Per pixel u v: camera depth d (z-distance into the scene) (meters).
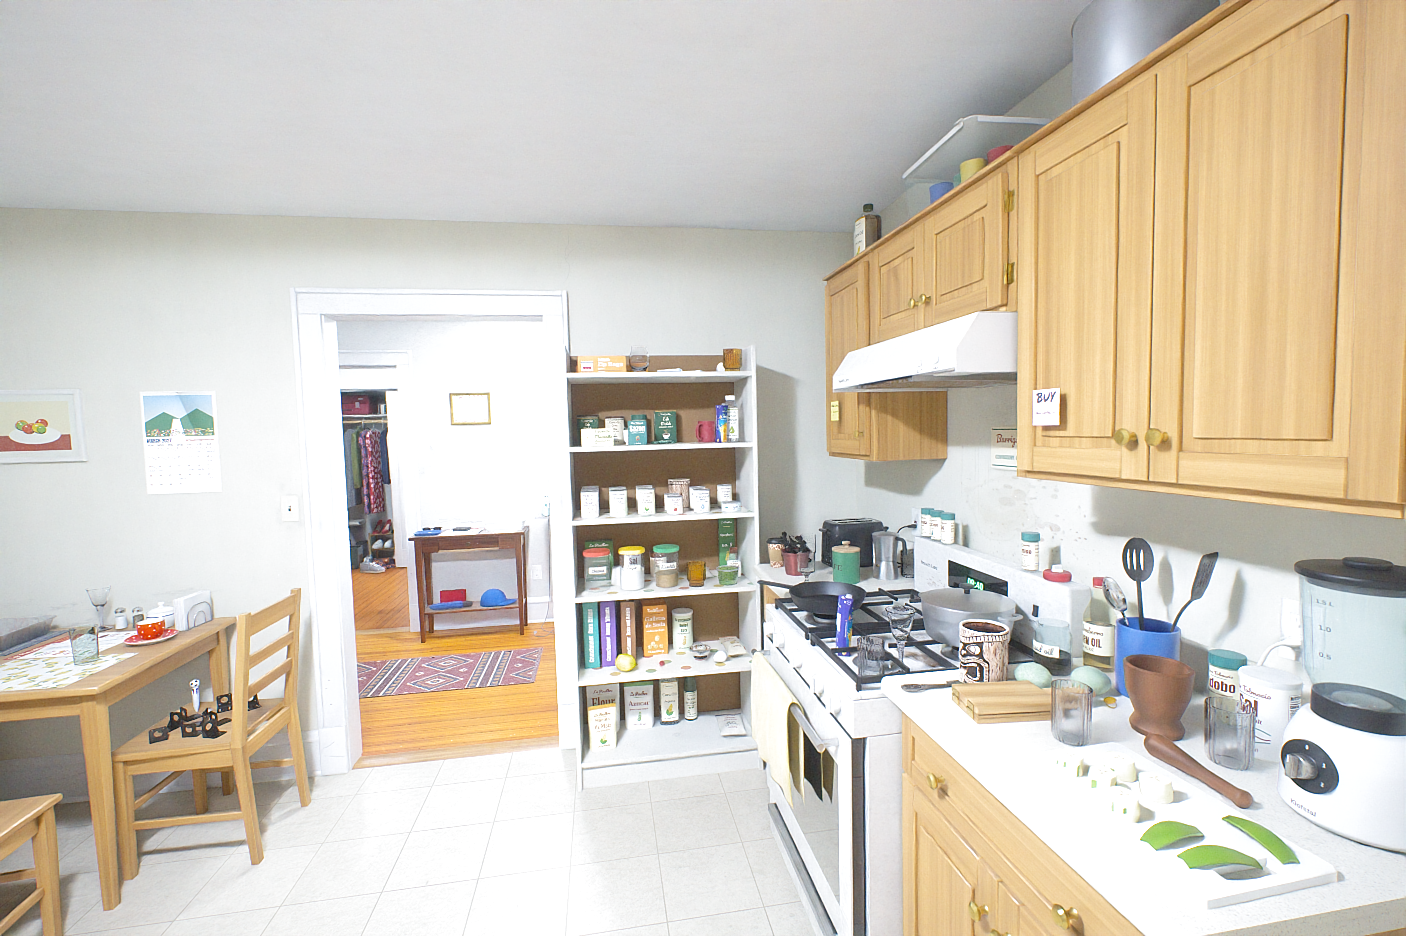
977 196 1.527
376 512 7.120
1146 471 1.081
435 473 4.654
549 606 4.839
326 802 2.513
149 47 1.461
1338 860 0.803
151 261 2.512
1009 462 1.902
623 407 2.830
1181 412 1.017
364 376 6.691
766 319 2.953
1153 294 1.054
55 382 2.480
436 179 2.257
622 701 2.906
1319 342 0.816
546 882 2.036
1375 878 0.770
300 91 1.662
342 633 2.715
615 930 1.834
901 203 2.526
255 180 2.227
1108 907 0.833
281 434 2.629
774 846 2.183
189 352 2.554
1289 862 0.785
